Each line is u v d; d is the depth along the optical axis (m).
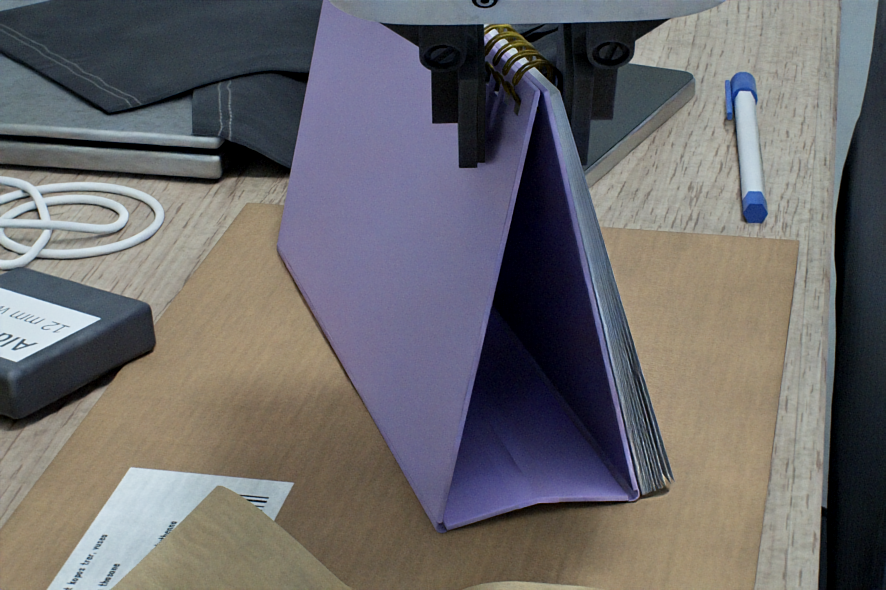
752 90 0.912
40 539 0.594
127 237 0.800
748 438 0.642
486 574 0.574
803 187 0.837
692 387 0.673
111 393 0.674
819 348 0.707
